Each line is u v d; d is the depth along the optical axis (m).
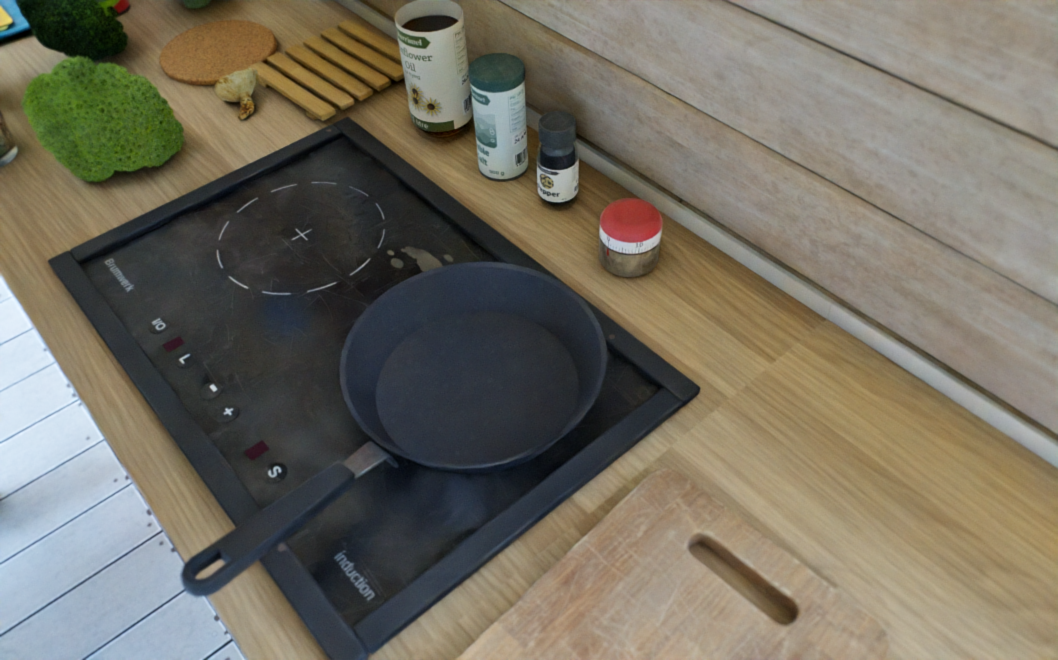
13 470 1.662
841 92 0.683
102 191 0.995
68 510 1.598
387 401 0.765
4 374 1.828
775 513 0.686
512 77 0.887
